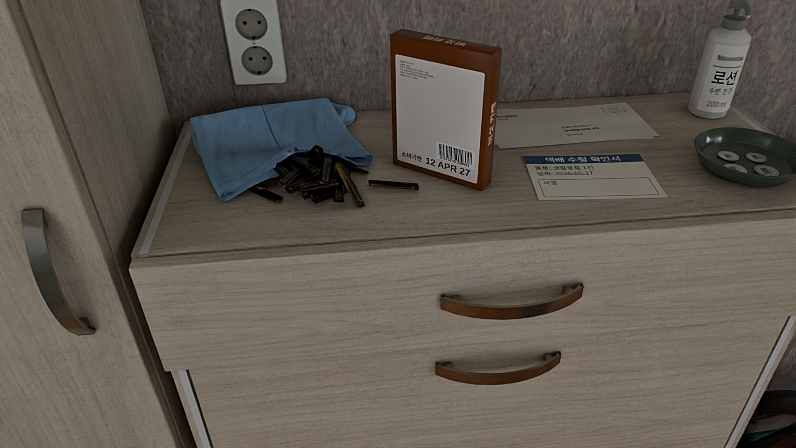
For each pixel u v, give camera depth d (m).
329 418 0.812
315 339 0.696
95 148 0.607
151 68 0.803
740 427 0.928
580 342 0.777
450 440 0.869
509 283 0.677
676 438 0.927
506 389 0.816
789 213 0.675
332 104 0.882
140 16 0.774
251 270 0.628
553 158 0.774
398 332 0.703
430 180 0.736
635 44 0.886
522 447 0.898
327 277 0.644
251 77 0.842
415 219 0.671
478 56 0.627
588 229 0.655
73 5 0.581
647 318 0.735
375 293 0.665
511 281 0.676
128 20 0.729
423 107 0.697
